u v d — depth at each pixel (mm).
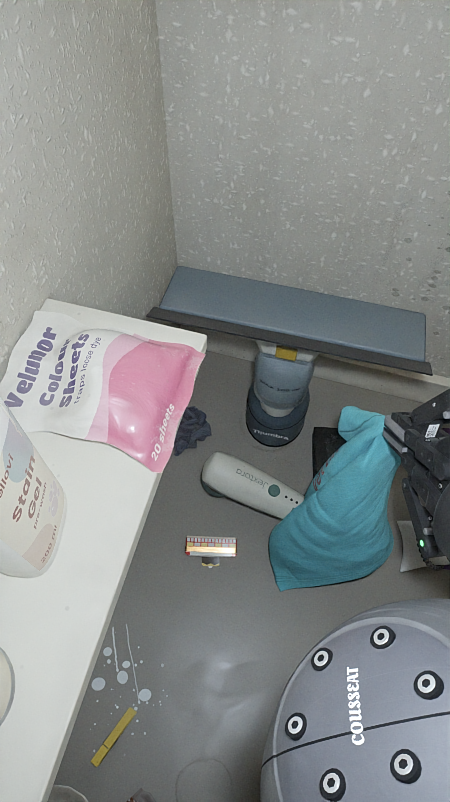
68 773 643
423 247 649
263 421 786
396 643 162
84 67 403
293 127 565
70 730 304
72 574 335
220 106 566
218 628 724
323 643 182
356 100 522
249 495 724
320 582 706
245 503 735
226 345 900
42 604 327
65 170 416
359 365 849
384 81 500
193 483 819
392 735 142
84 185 453
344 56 491
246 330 560
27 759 288
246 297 589
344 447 517
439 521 320
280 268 745
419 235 636
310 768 152
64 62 375
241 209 676
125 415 362
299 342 552
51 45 354
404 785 134
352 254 689
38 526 300
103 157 474
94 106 434
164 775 644
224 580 754
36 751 290
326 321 573
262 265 749
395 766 137
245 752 656
